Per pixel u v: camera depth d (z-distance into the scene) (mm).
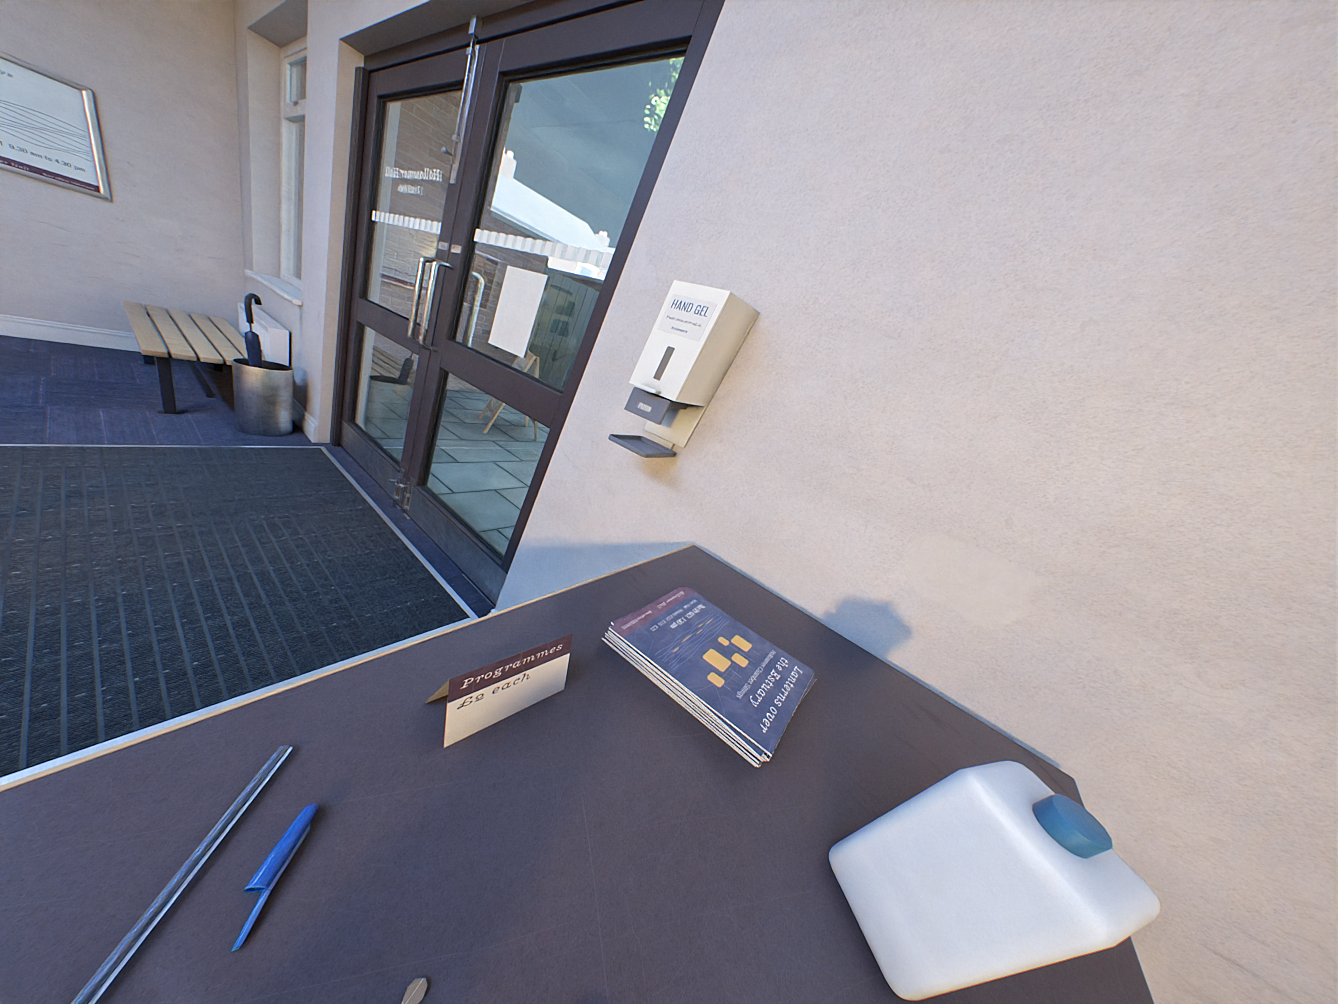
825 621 636
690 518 766
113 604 1015
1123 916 181
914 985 225
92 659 887
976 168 463
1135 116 390
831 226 560
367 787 251
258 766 244
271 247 2514
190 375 2481
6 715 758
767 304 627
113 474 1452
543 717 331
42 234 2114
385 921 202
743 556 708
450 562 1578
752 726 360
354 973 185
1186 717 420
